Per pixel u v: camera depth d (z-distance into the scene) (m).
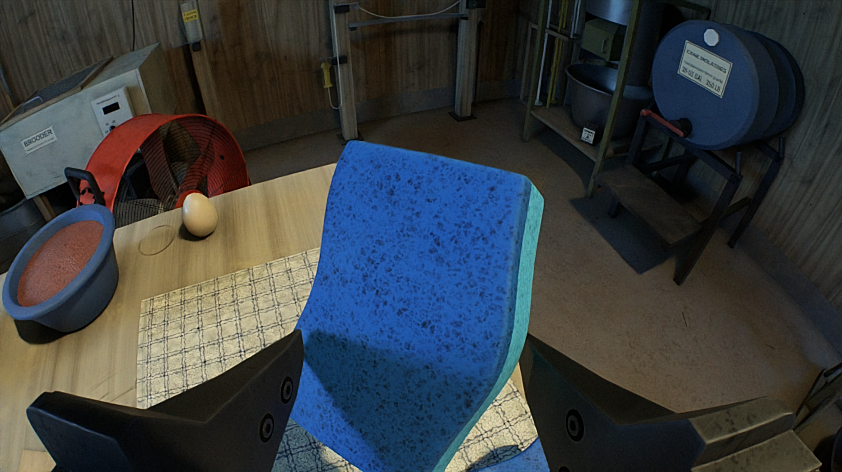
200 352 0.320
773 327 1.240
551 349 0.107
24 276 0.297
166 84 1.521
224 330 0.340
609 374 1.176
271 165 2.088
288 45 1.915
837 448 0.721
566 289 1.454
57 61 1.294
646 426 0.057
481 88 2.621
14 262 0.299
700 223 1.262
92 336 0.323
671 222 1.262
